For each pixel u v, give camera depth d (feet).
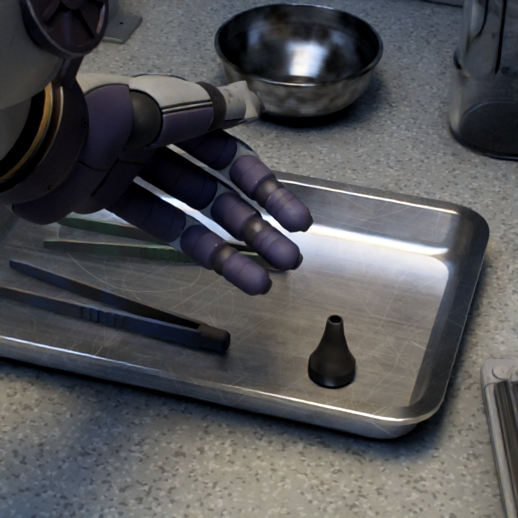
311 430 2.571
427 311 2.828
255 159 2.413
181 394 2.605
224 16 3.746
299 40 3.524
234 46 3.448
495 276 2.931
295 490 2.458
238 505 2.427
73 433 2.548
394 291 2.873
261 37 3.501
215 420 2.584
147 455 2.512
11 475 2.466
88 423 2.569
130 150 2.222
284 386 2.512
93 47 1.637
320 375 2.635
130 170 2.315
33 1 1.560
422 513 2.425
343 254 2.962
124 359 2.554
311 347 2.735
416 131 3.345
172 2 3.797
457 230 2.939
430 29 3.724
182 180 2.405
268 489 2.458
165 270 2.905
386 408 2.476
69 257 2.929
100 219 2.972
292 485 2.466
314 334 2.765
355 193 2.971
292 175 3.014
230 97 2.334
